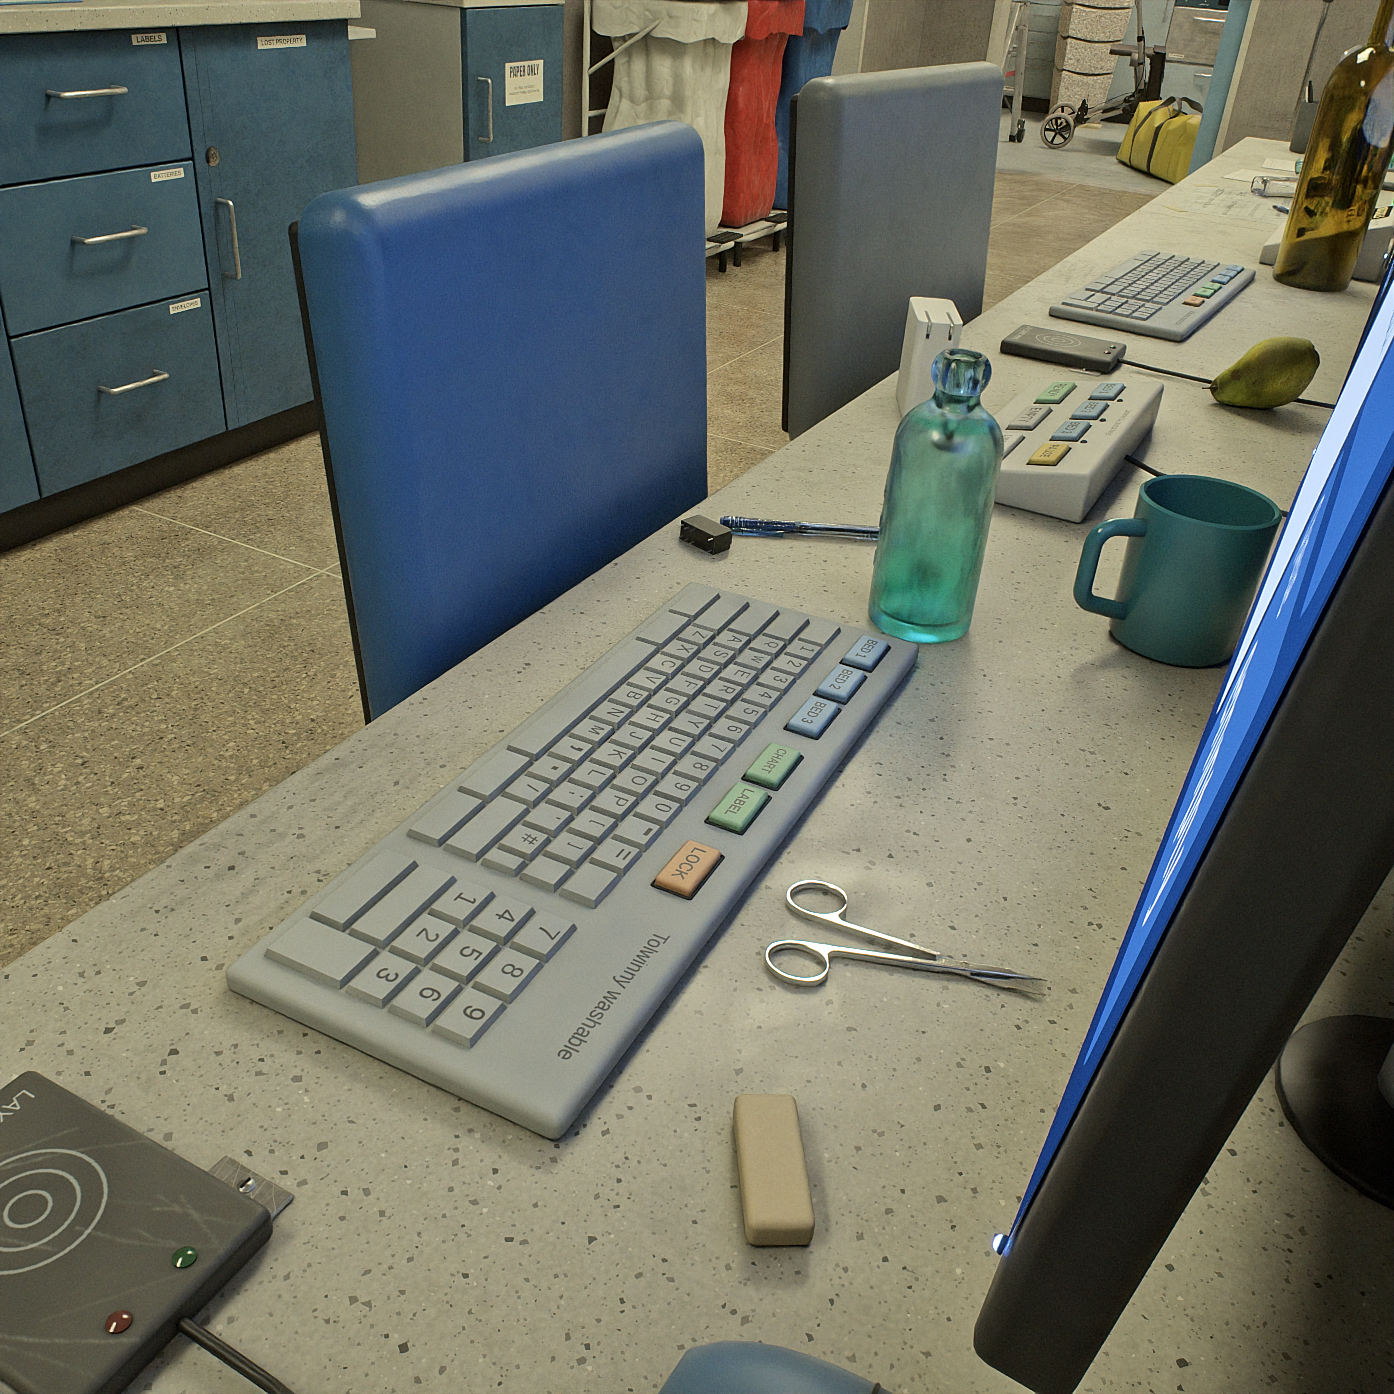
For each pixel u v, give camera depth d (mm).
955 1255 423
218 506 2652
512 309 738
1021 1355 256
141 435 2527
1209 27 8599
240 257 2612
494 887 545
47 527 2482
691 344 957
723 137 4385
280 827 589
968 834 619
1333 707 172
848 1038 501
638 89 4189
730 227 4738
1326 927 187
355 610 730
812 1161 451
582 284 801
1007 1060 497
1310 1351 402
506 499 771
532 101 3490
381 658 730
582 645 751
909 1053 497
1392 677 167
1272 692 198
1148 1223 226
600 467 868
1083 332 1417
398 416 667
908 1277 415
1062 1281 242
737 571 848
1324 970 192
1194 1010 203
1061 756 683
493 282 716
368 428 664
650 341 898
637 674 696
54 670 2077
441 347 685
